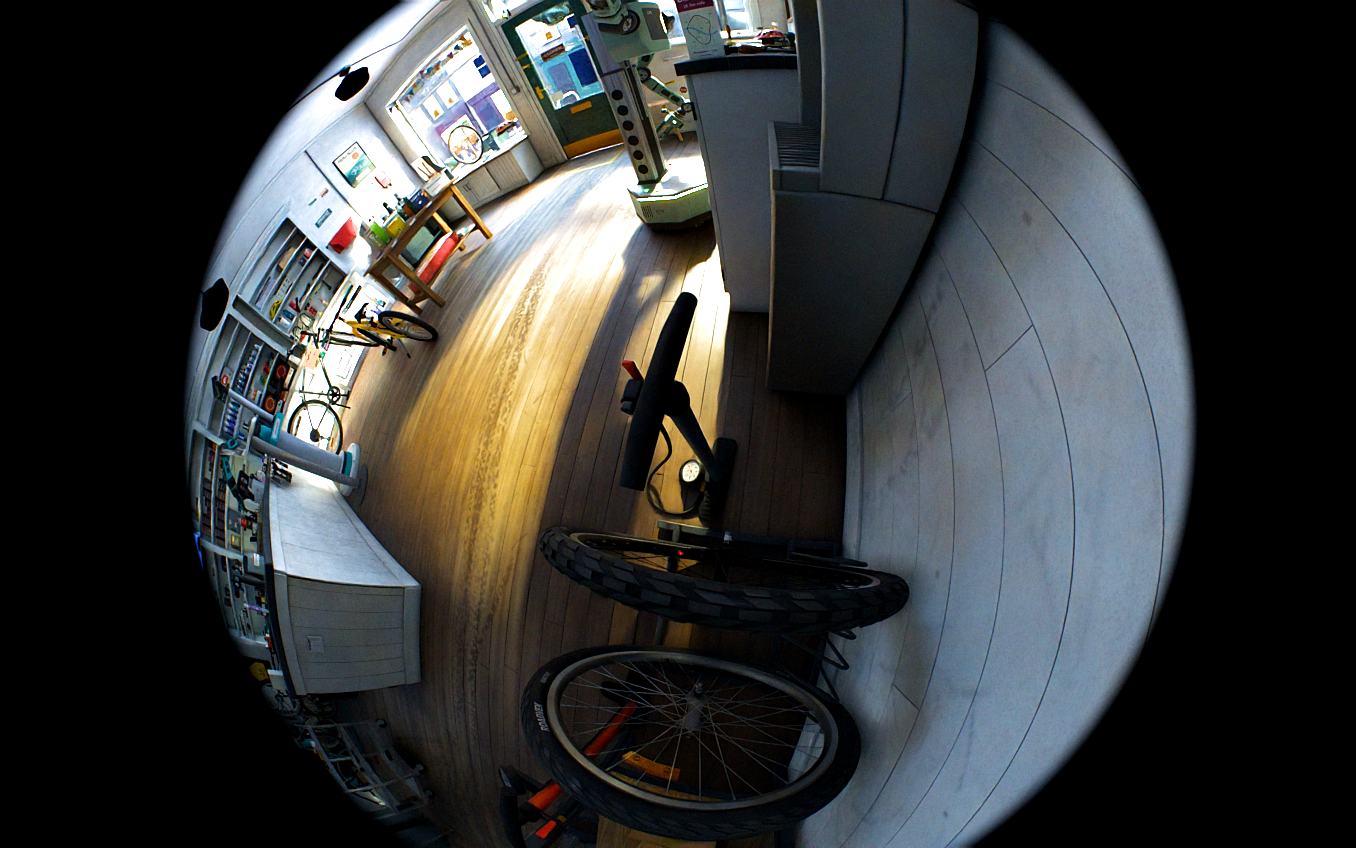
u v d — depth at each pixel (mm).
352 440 1627
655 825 118
